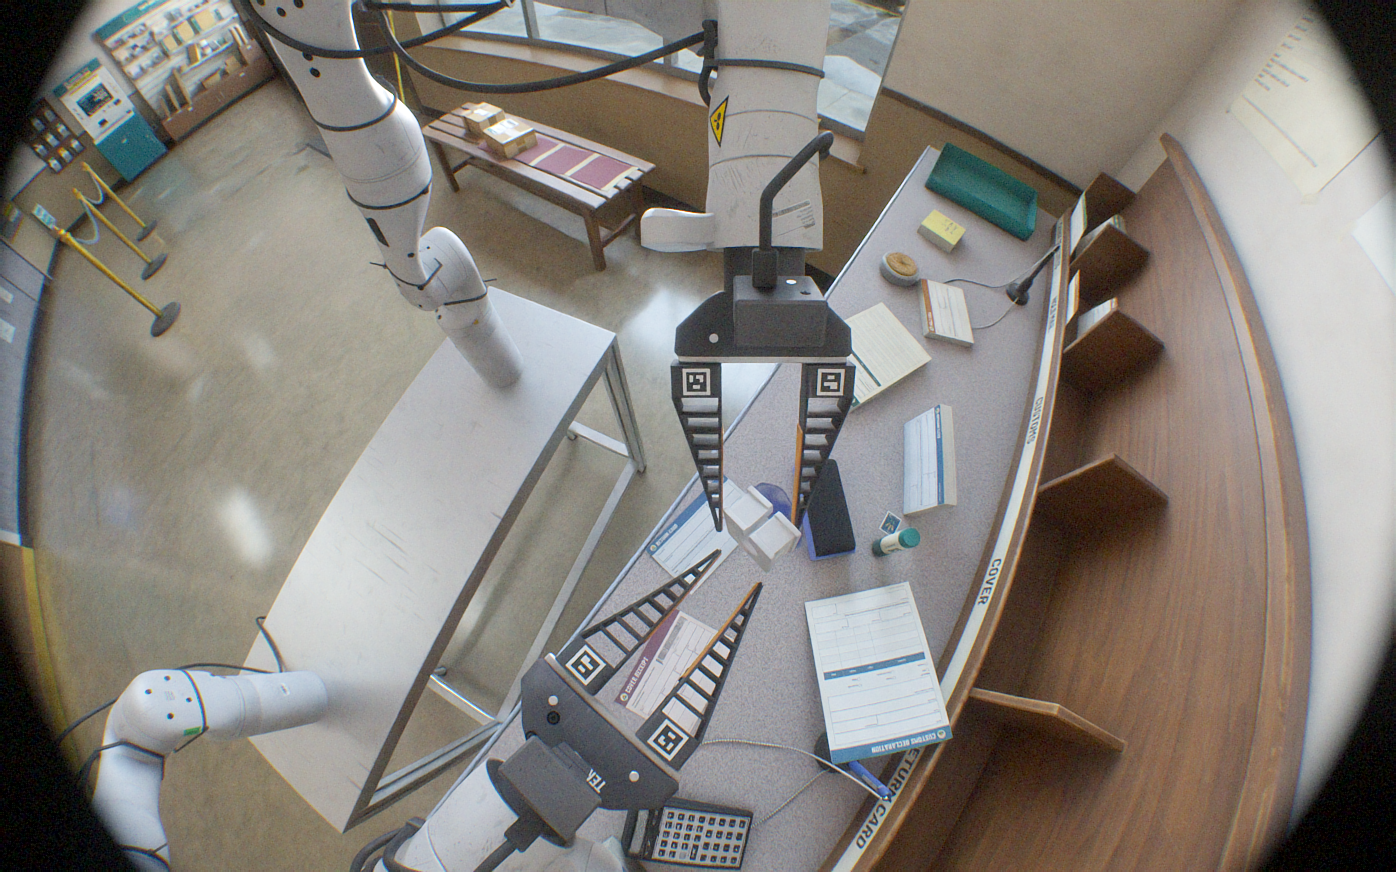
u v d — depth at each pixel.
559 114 2.111
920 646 0.433
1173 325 0.463
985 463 0.605
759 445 0.606
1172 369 0.435
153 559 1.158
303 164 2.642
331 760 0.432
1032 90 0.870
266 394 1.621
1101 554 0.424
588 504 1.497
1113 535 0.420
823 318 0.181
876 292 0.759
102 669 0.844
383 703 0.492
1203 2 0.418
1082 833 0.209
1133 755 0.221
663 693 0.449
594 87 1.823
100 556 1.087
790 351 0.264
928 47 0.962
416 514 0.641
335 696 0.483
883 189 1.442
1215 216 0.403
